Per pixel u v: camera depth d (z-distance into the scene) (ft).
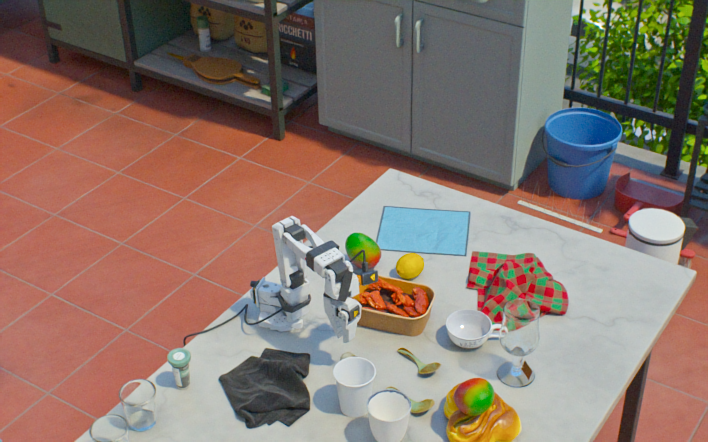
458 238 8.145
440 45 12.449
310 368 7.013
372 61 13.131
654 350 10.788
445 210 8.447
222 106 14.905
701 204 12.102
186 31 15.761
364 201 8.567
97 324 11.198
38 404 10.262
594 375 6.933
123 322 11.219
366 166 13.619
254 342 7.223
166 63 14.913
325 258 6.609
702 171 13.450
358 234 7.721
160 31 15.280
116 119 14.643
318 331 7.307
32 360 10.762
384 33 12.812
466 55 12.318
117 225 12.631
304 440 6.503
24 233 12.520
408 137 13.409
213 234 12.466
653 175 13.386
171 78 14.703
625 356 7.075
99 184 13.349
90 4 14.839
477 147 12.902
